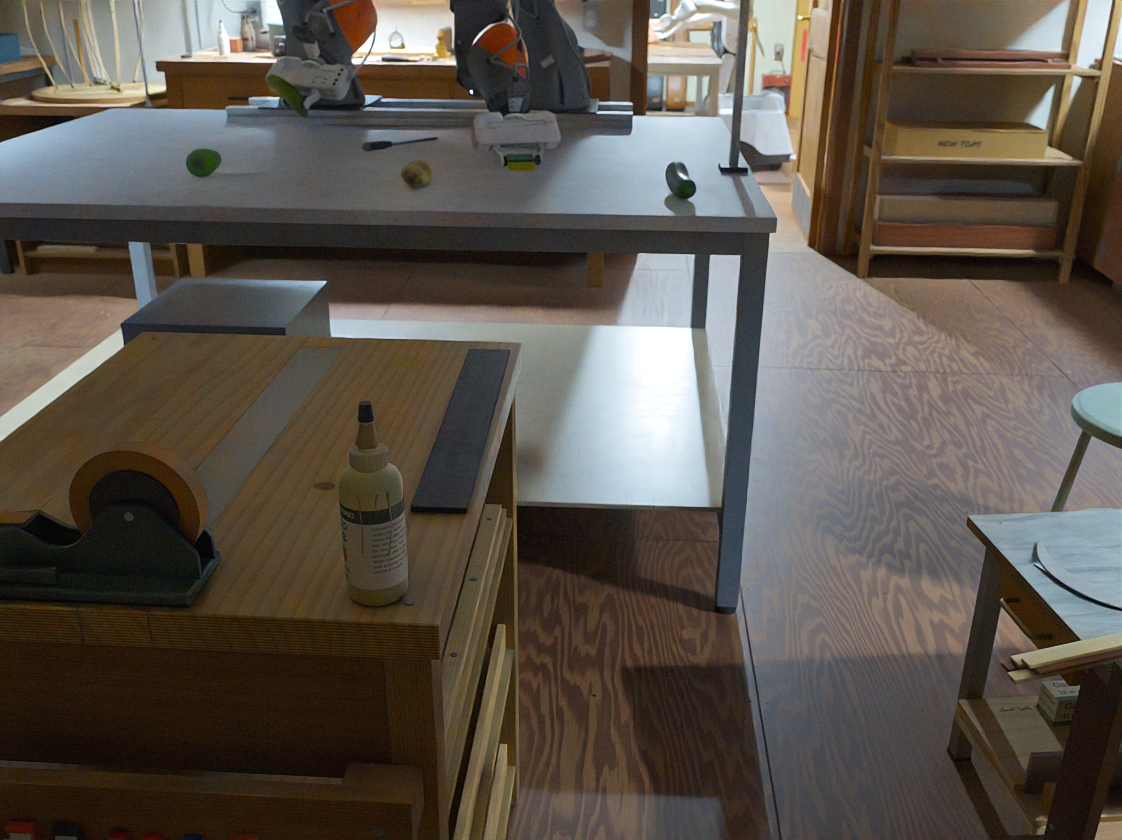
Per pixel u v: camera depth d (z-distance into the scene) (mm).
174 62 4273
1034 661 1396
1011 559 1647
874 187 4580
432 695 924
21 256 4661
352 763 956
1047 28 4665
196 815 918
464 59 2456
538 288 4562
